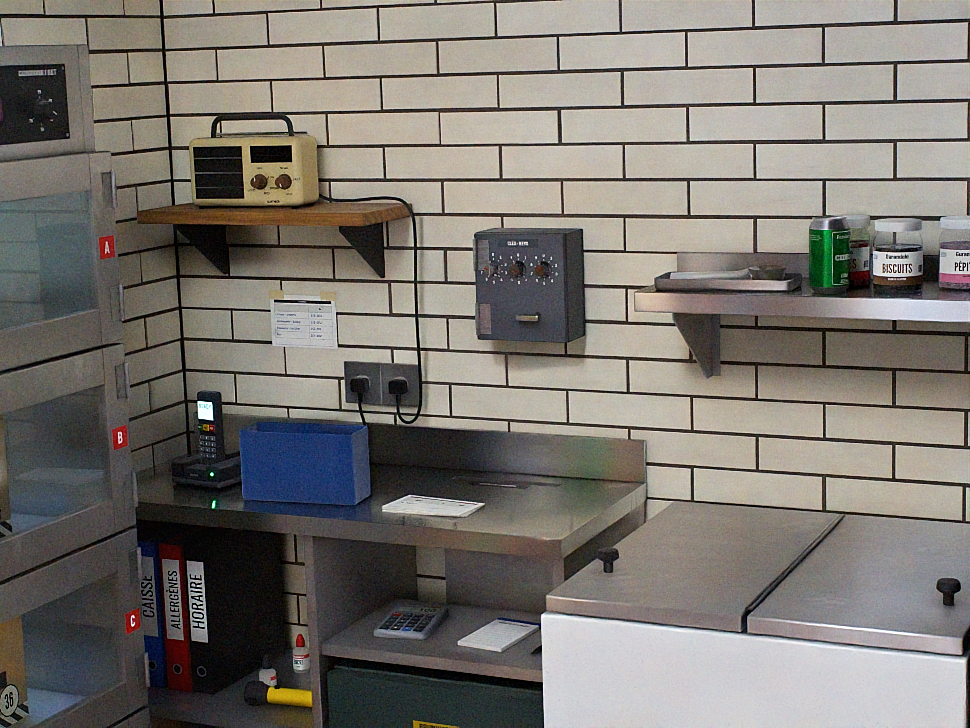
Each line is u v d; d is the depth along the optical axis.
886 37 3.026
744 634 2.615
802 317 3.169
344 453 3.223
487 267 3.277
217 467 3.384
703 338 3.191
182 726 3.702
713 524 3.109
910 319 2.845
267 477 3.282
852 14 3.043
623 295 3.303
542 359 3.394
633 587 2.763
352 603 3.343
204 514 3.265
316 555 3.214
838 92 3.075
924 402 3.103
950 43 2.984
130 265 3.559
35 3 3.264
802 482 3.220
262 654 3.628
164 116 3.648
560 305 3.253
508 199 3.367
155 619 3.503
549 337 3.273
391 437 3.543
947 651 2.490
